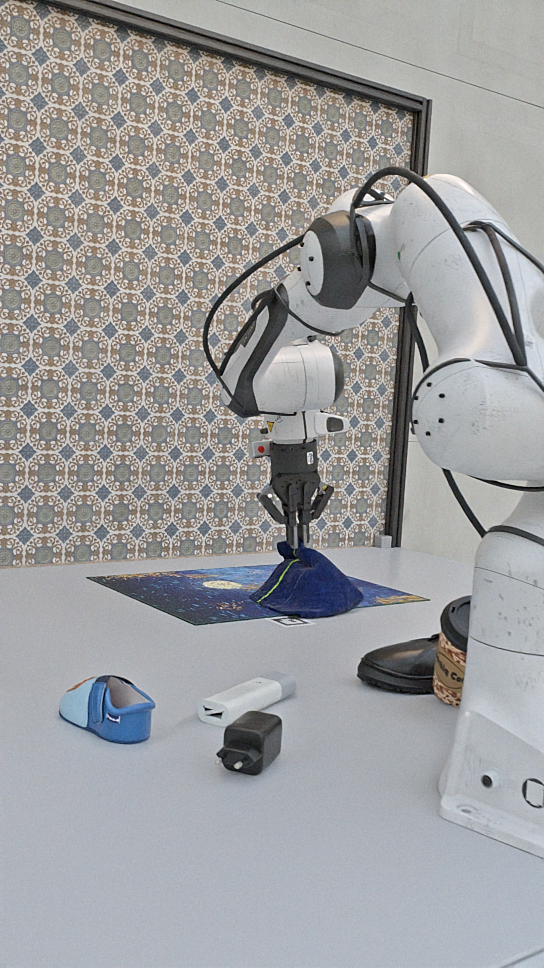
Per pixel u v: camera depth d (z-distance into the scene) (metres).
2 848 0.708
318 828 0.771
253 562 1.953
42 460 1.762
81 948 0.589
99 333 1.799
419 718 1.052
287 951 0.598
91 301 1.783
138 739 0.929
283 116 1.980
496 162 2.571
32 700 1.038
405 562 2.060
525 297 0.828
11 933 0.601
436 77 2.424
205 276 1.916
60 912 0.627
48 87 1.692
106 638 1.307
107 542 1.856
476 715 0.807
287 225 2.015
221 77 1.887
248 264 1.971
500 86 2.554
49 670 1.148
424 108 2.157
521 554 0.795
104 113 1.757
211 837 0.745
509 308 0.782
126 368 1.839
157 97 1.814
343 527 2.195
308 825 0.775
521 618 0.792
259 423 2.030
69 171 1.731
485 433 0.740
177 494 1.934
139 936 0.605
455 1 2.431
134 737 0.927
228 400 1.395
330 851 0.733
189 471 1.944
